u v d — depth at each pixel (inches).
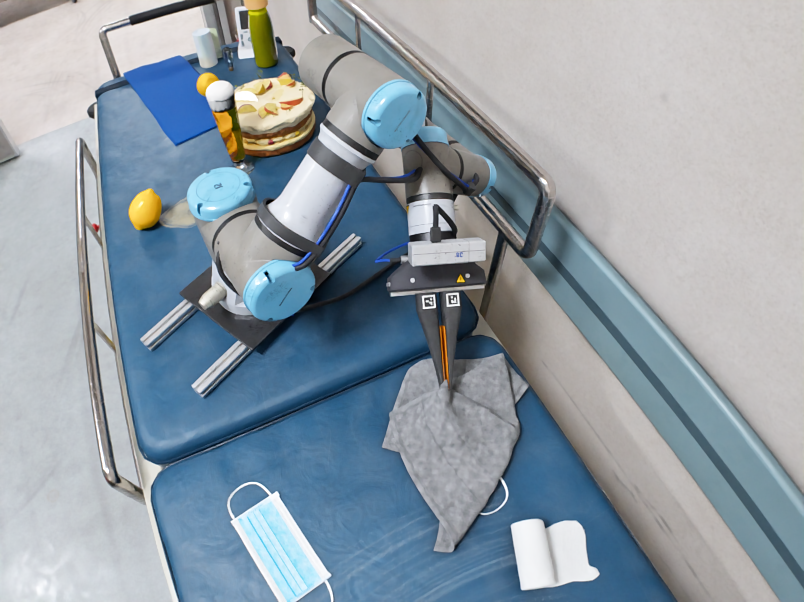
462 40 31.37
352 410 26.65
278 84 40.78
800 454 18.61
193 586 20.95
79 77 109.84
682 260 21.88
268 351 28.72
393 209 36.00
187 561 21.65
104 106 45.20
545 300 34.75
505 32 27.05
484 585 21.45
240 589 21.00
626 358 27.20
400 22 38.18
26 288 69.11
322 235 21.36
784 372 18.39
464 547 22.50
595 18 20.72
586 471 25.06
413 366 27.85
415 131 20.41
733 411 21.25
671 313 23.78
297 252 21.46
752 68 15.05
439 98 36.08
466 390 26.29
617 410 31.22
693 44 16.84
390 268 32.63
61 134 94.29
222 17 91.20
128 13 134.68
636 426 29.83
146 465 27.33
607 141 23.46
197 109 43.92
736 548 24.13
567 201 28.31
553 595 21.13
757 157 16.36
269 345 28.95
